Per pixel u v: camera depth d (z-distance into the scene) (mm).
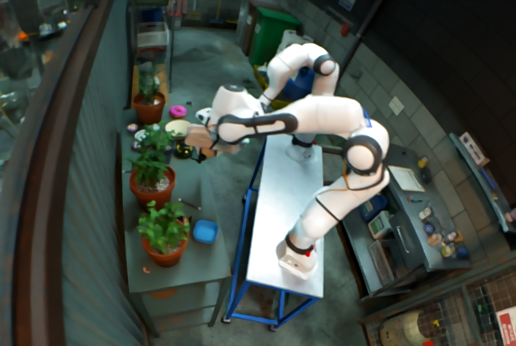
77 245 532
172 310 1286
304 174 1319
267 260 1153
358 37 1420
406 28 1024
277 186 1252
